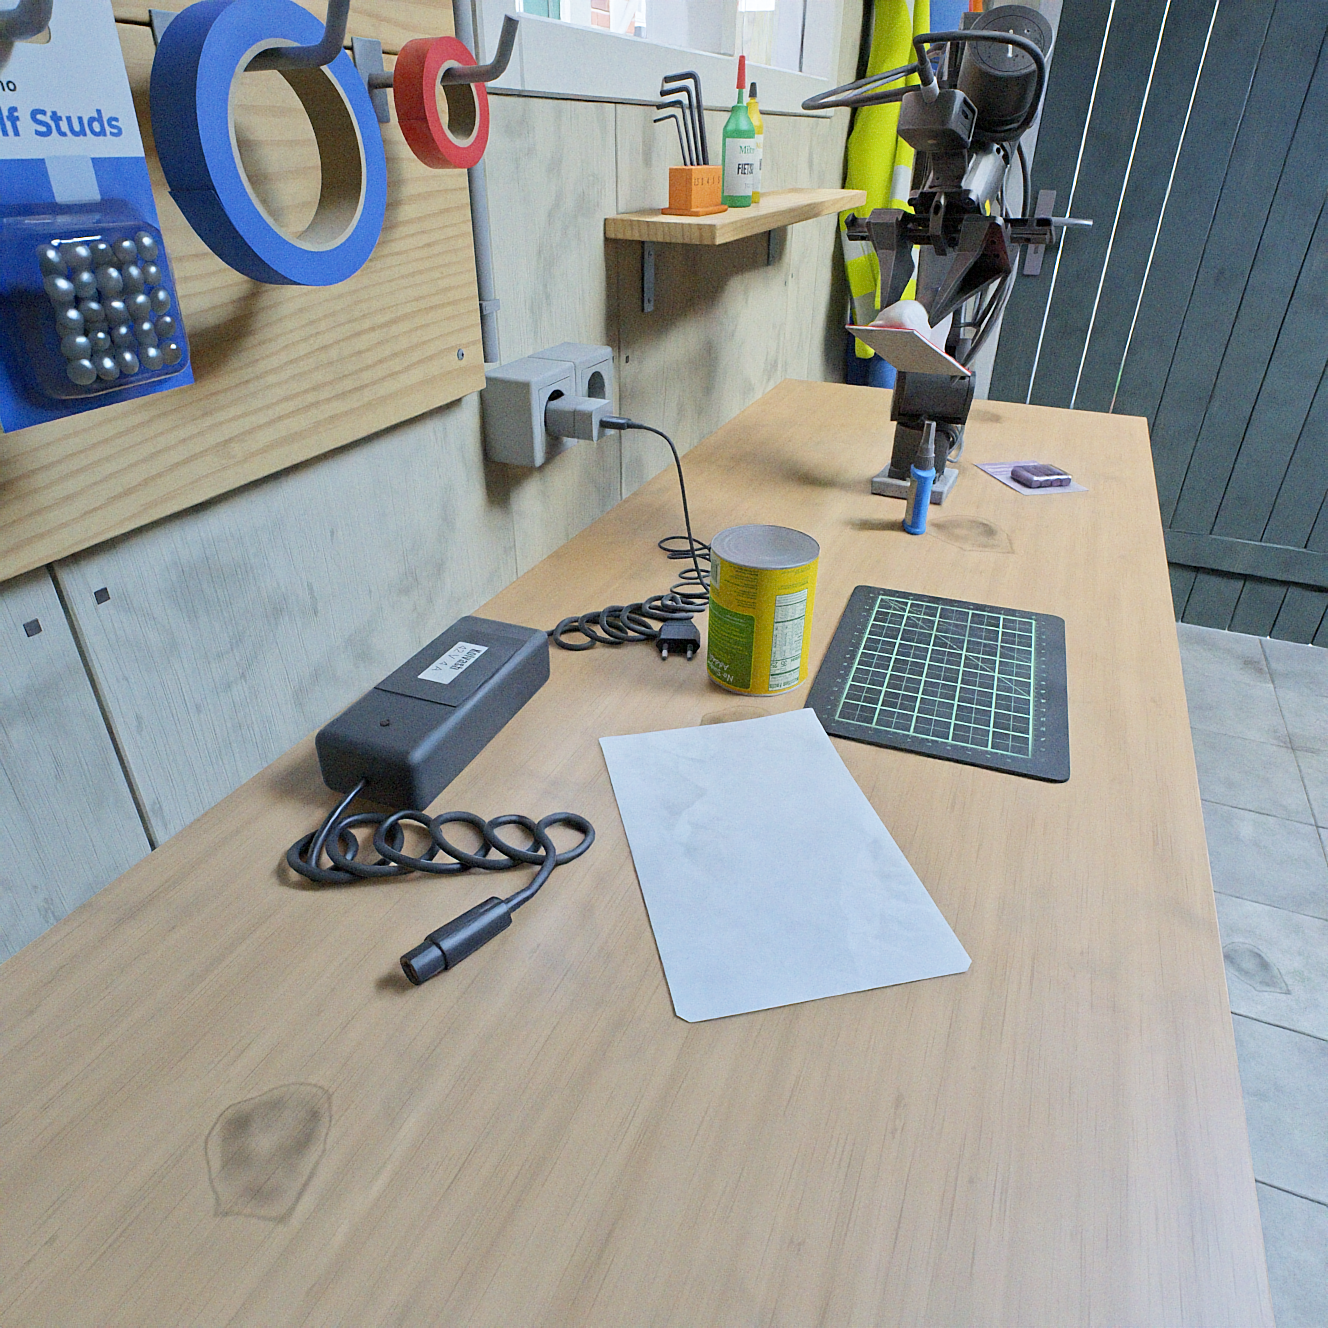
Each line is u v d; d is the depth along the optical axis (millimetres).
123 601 456
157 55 359
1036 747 597
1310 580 2453
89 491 408
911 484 909
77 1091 377
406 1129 366
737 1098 380
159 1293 313
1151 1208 344
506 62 477
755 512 965
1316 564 2430
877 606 771
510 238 699
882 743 598
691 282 1048
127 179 326
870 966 440
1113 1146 365
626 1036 405
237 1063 390
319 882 484
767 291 1317
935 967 440
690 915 467
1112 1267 326
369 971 434
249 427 483
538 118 700
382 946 447
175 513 474
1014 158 2231
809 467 1098
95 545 436
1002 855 512
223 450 470
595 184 801
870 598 784
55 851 450
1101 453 1169
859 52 1506
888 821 535
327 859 499
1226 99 2071
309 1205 339
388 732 528
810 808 542
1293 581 2486
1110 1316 313
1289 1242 1177
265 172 459
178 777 511
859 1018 416
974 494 1026
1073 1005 424
